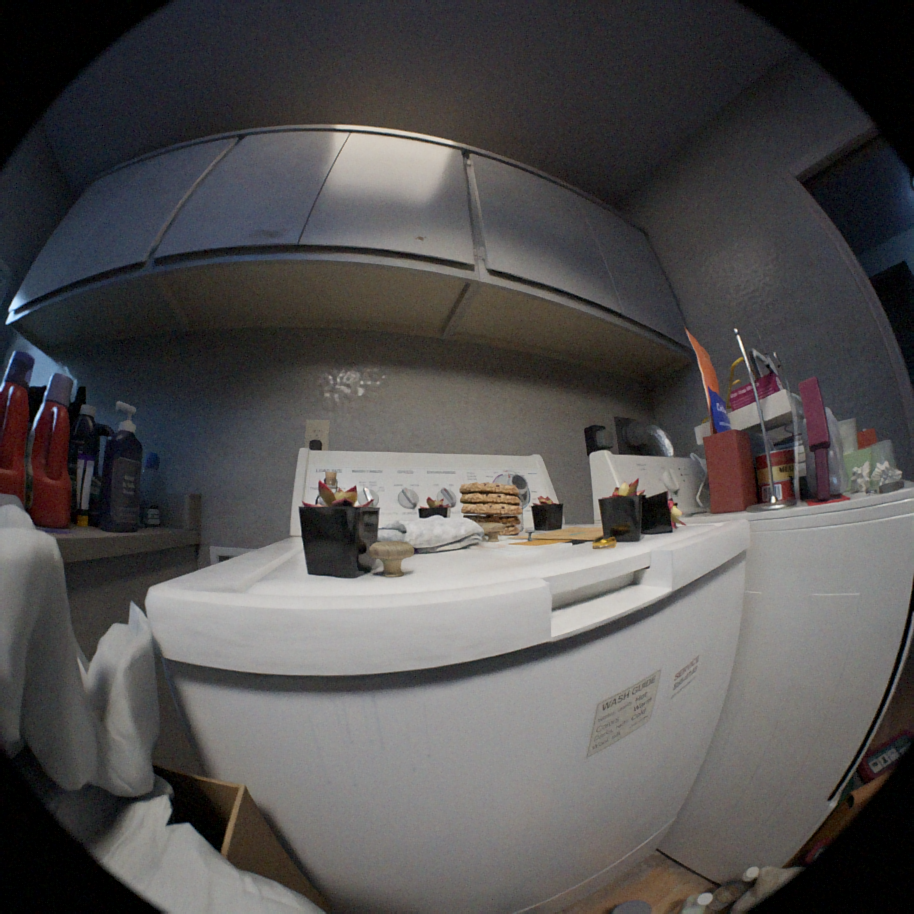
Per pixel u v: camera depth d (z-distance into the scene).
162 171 0.408
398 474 0.743
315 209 0.573
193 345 0.711
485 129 0.910
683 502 0.698
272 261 0.546
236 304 0.699
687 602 0.248
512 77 0.598
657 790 0.202
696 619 0.252
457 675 0.166
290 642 0.132
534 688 0.180
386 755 0.138
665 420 1.235
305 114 0.690
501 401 1.018
